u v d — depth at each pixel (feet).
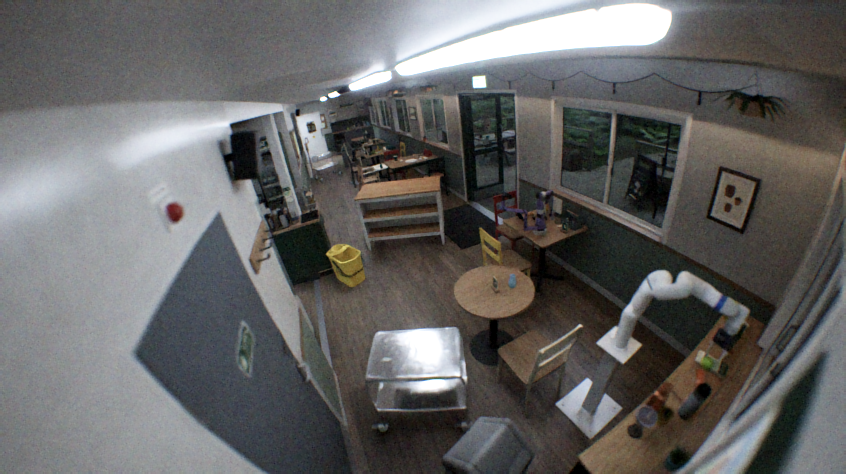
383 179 25.676
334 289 12.477
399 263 13.683
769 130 3.628
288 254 12.226
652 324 7.907
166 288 1.898
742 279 4.911
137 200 1.741
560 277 11.039
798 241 3.494
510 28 2.290
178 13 0.744
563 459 5.371
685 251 6.401
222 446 1.786
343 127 39.355
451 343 6.124
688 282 3.447
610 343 5.122
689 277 3.523
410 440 6.433
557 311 9.645
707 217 5.542
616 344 4.980
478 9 1.764
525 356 6.643
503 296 7.301
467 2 1.565
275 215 13.307
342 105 38.076
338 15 1.467
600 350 7.855
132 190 1.689
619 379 6.840
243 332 3.195
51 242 0.848
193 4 0.731
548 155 10.729
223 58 1.671
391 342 6.350
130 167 1.693
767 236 4.177
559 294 10.370
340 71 5.070
